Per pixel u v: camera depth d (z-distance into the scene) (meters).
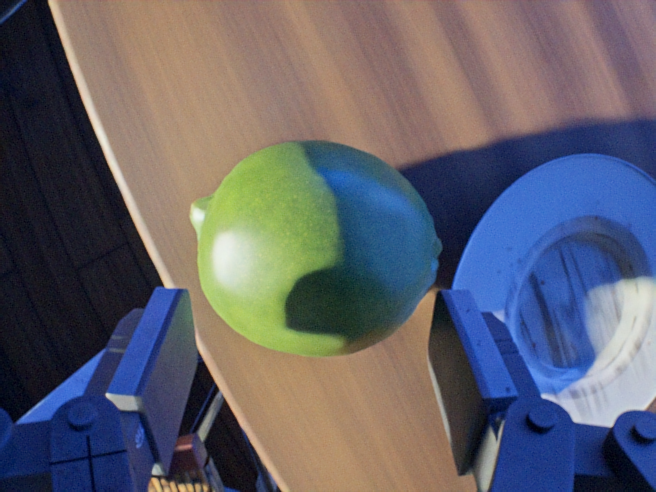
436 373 0.109
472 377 0.083
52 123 1.104
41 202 1.116
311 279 0.117
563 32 0.179
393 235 0.123
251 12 0.169
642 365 0.178
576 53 0.180
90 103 0.167
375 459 0.185
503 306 0.171
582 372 0.182
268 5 0.169
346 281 0.118
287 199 0.118
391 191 0.126
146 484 0.077
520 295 0.178
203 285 0.135
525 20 0.178
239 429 1.198
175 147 0.170
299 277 0.117
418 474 0.187
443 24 0.175
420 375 0.184
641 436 0.064
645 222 0.173
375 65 0.174
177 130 0.170
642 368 0.178
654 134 0.186
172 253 0.173
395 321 0.130
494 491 0.059
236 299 0.124
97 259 1.139
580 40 0.180
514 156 0.181
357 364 0.181
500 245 0.168
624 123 0.184
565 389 0.177
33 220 1.117
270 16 0.170
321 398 0.181
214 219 0.127
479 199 0.181
